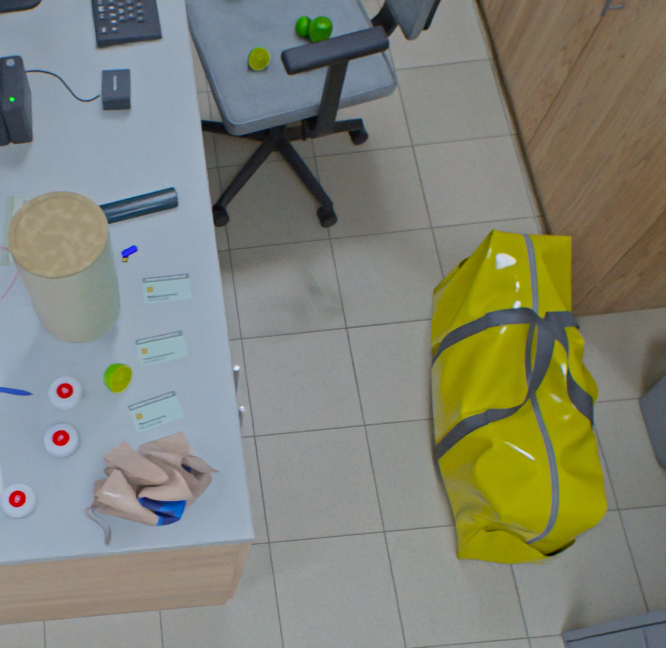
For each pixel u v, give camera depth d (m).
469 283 1.952
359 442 2.037
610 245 1.846
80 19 1.583
